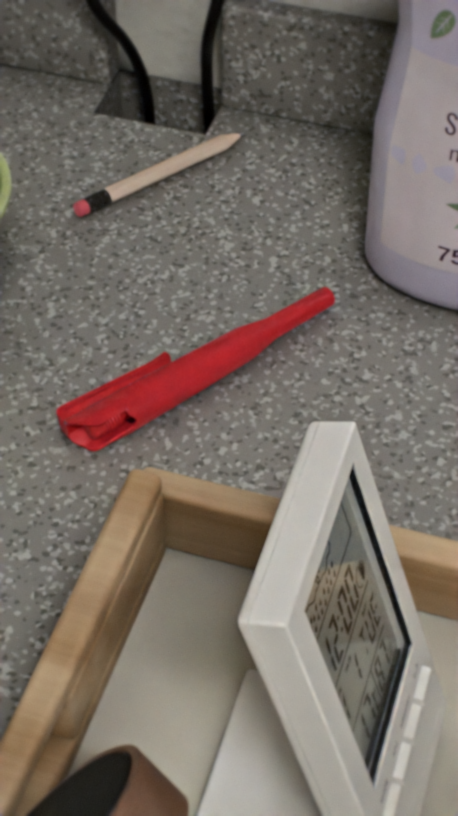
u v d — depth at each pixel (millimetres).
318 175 780
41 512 634
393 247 702
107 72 825
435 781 519
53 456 654
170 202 766
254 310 714
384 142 672
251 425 666
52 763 513
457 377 685
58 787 452
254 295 721
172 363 668
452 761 524
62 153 792
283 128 806
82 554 619
